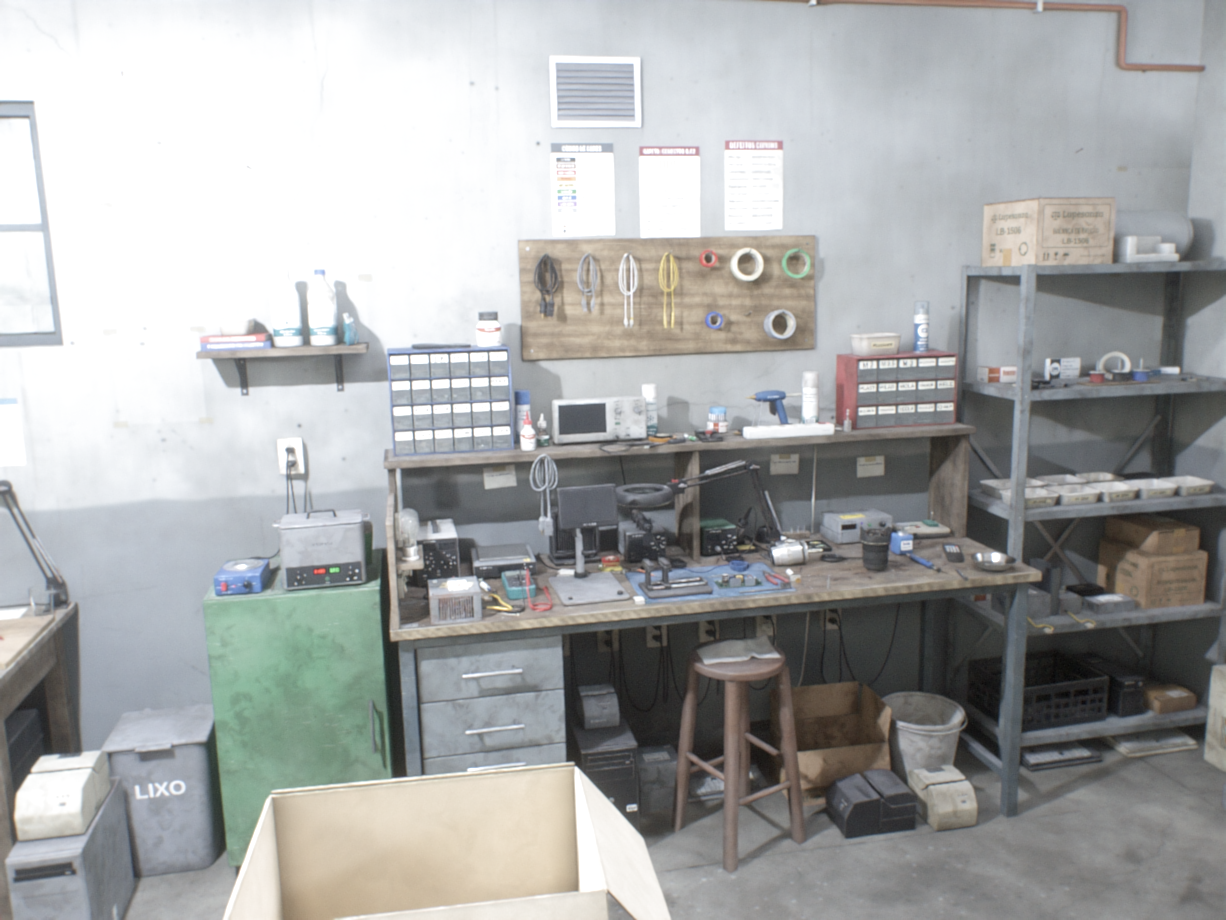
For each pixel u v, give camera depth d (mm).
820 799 3412
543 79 3256
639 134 3349
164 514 3246
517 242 3327
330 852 1508
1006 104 3595
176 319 3153
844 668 3853
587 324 3406
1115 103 3681
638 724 3716
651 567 2964
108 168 3042
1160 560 3649
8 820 2707
